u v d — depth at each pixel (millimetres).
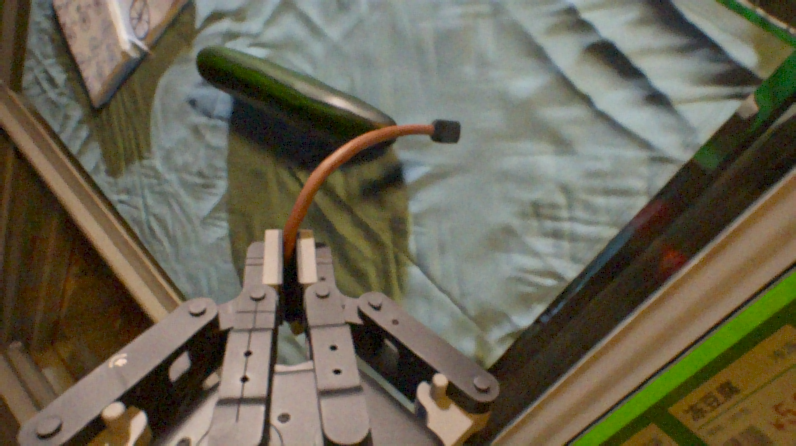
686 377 259
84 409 113
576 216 275
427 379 148
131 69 462
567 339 360
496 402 425
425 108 311
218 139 423
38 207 735
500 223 301
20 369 881
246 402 114
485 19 279
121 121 495
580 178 270
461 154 305
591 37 252
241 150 410
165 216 489
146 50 437
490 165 296
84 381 119
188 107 435
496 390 139
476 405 137
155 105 460
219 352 152
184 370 149
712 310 249
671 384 263
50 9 522
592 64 255
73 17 473
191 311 142
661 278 298
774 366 242
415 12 301
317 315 152
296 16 350
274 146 389
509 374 640
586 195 270
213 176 437
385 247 351
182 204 469
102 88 470
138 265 536
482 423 144
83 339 1040
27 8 566
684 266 260
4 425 895
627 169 256
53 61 541
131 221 525
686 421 269
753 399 250
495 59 281
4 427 896
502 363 543
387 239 348
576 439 302
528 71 273
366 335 162
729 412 258
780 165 257
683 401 266
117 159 514
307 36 349
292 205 392
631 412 278
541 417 314
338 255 377
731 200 280
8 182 712
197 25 407
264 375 124
